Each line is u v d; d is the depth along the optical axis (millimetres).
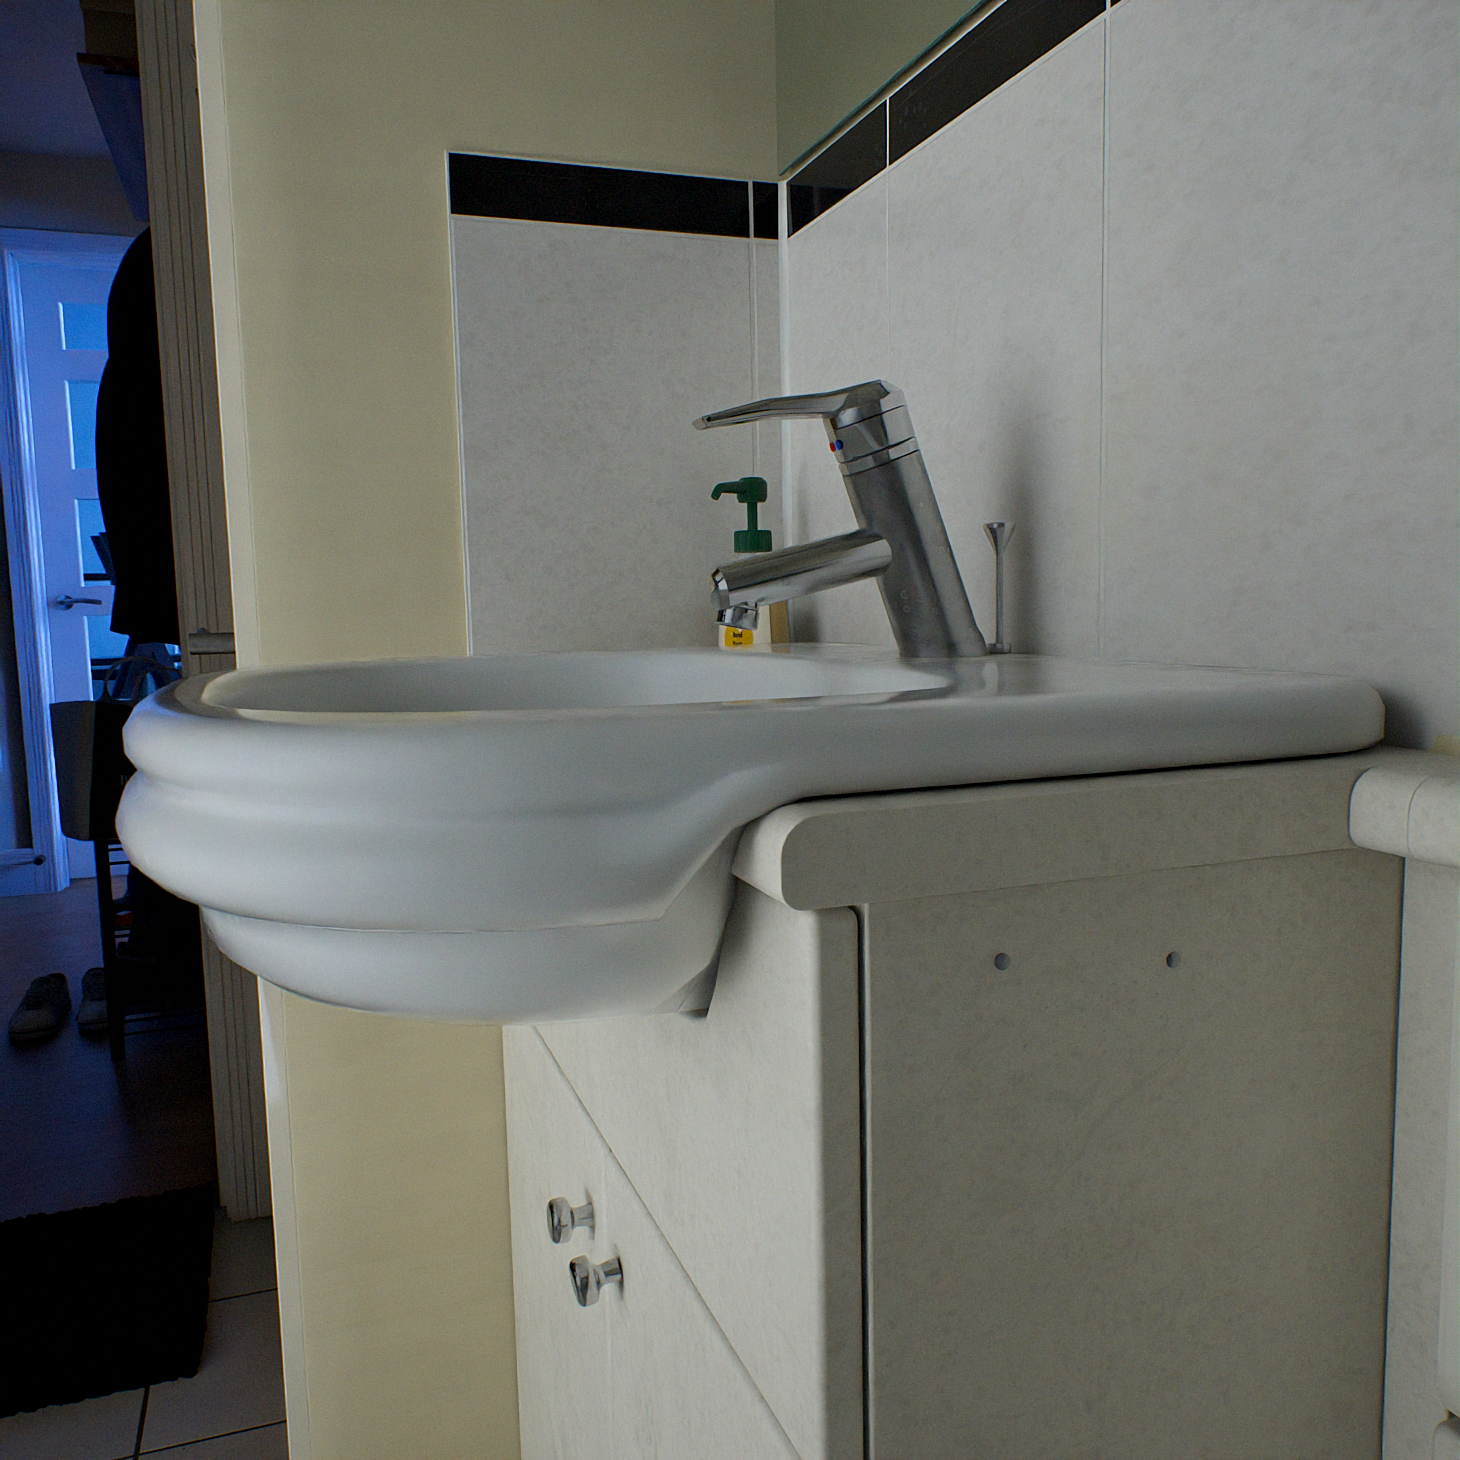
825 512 1036
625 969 429
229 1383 1499
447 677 850
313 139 953
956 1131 420
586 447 1040
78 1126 2254
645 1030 593
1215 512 608
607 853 389
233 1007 1862
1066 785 433
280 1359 1545
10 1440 1405
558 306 1021
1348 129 521
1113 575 686
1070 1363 446
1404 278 500
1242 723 463
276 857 393
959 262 815
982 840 408
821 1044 401
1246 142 575
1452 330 481
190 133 1730
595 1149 713
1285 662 572
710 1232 515
